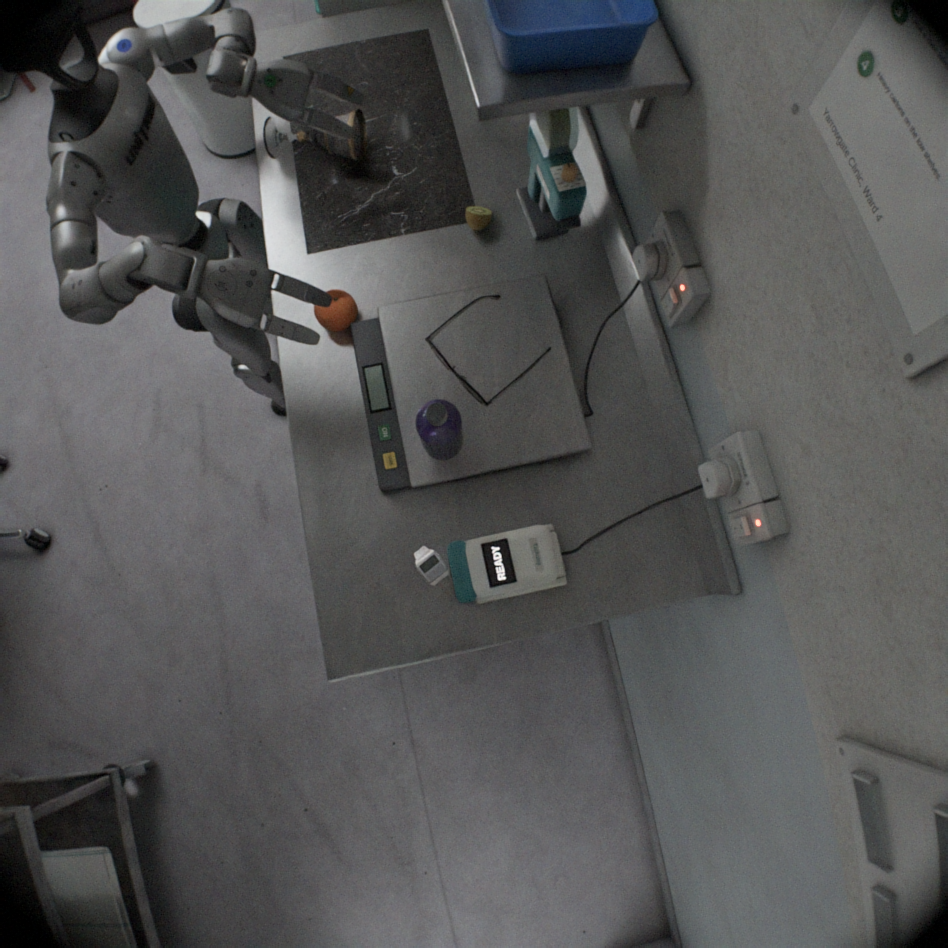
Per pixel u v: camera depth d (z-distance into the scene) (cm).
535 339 85.7
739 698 80.8
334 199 96.1
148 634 166.5
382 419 84.5
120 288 68.9
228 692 163.2
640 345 87.8
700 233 65.2
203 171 202.4
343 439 86.9
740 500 64.4
